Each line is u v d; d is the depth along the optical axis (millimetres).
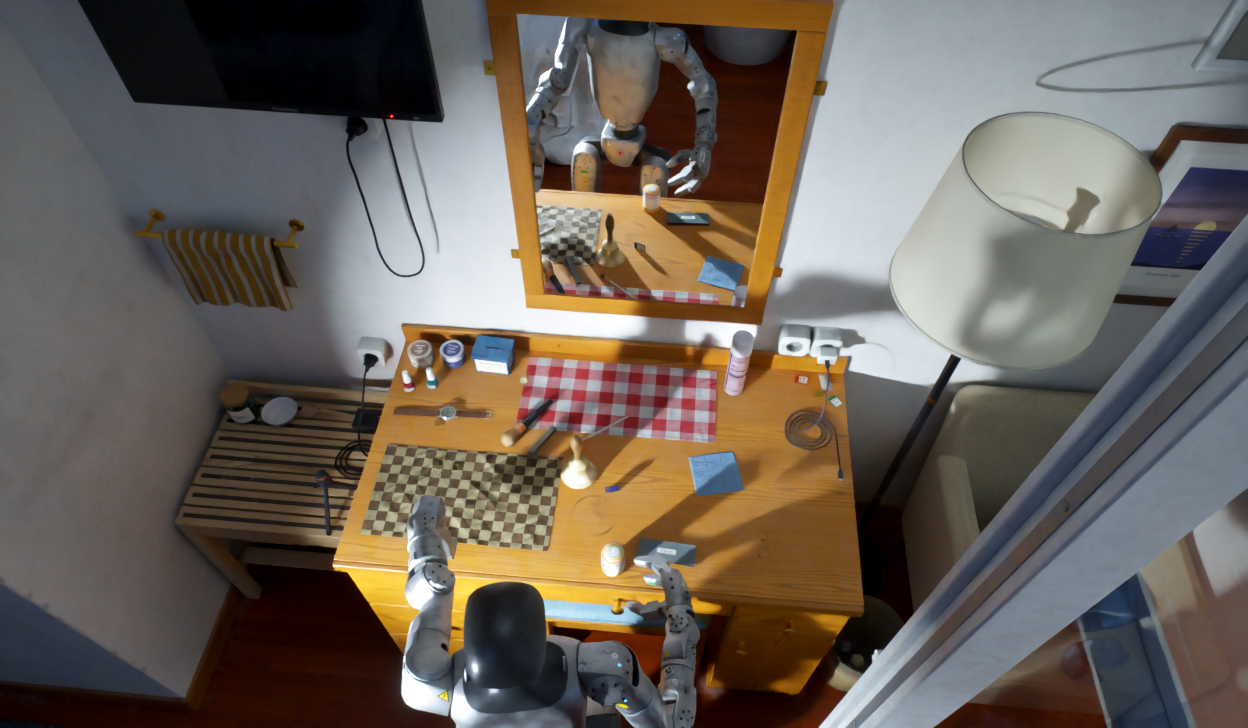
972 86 1380
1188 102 1370
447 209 1712
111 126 1612
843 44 1340
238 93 1372
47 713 2216
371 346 2075
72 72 1517
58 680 2140
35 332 1567
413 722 2216
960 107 1414
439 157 1602
